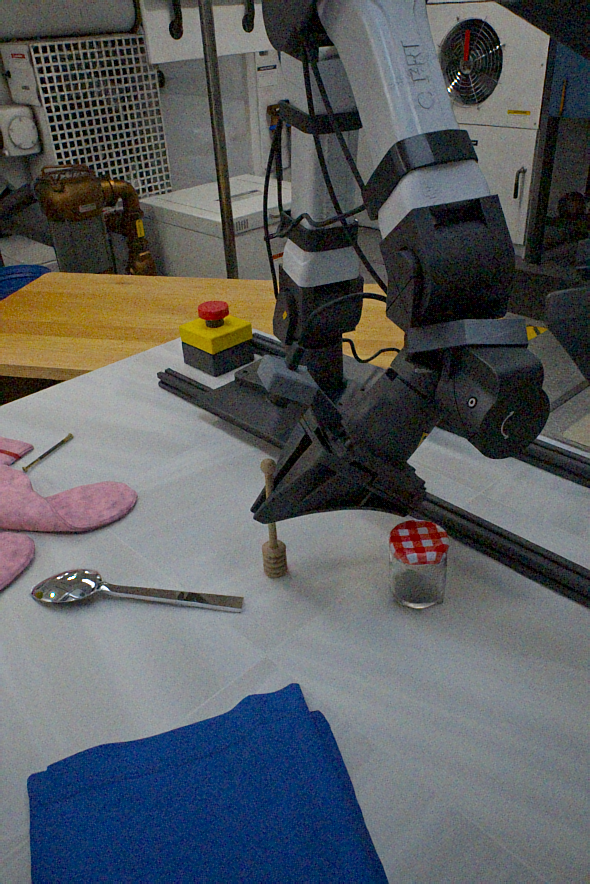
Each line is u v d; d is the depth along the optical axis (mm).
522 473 712
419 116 485
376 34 488
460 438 773
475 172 491
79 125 3137
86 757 457
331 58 584
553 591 573
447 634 541
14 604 593
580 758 451
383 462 537
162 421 839
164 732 480
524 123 3141
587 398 2255
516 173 3196
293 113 621
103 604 587
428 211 476
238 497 703
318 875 385
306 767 440
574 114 2934
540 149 3176
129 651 543
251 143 3577
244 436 800
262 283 2336
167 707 498
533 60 3013
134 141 3630
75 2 3207
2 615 583
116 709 499
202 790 438
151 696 507
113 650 545
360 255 572
